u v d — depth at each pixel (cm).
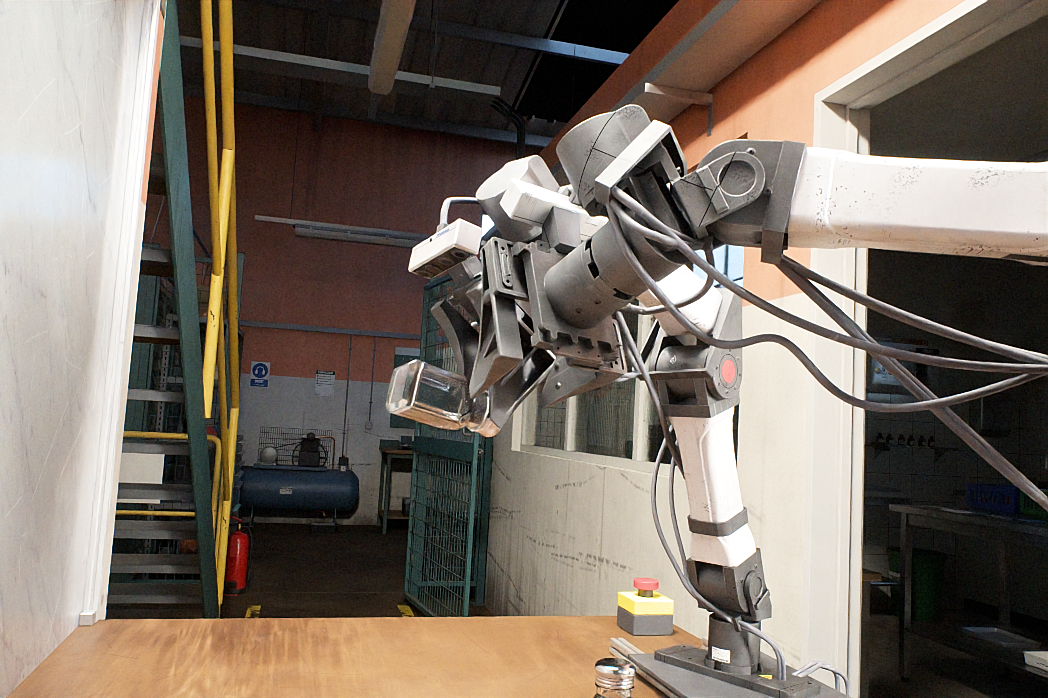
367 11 764.0
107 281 117.2
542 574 427.7
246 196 915.2
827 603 208.6
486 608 540.4
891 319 630.5
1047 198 49.2
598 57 820.9
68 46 90.4
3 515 81.7
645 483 310.1
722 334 92.9
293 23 789.3
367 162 952.7
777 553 222.3
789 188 53.0
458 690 97.5
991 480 643.2
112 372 121.7
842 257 217.2
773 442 228.3
